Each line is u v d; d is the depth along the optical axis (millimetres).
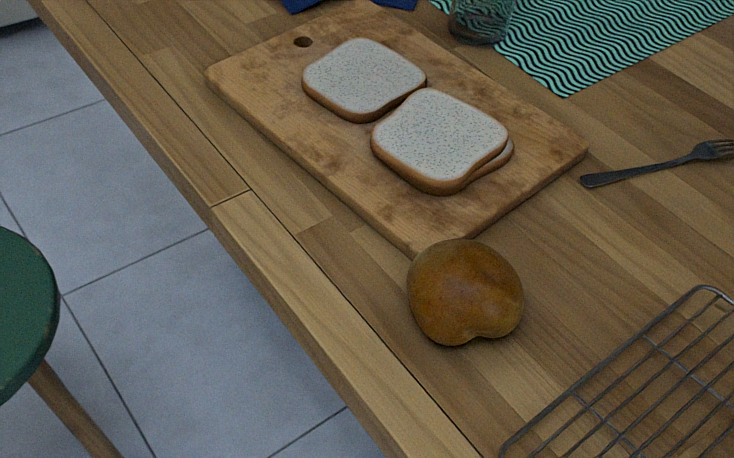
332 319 607
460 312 552
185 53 834
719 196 727
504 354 595
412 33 853
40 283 934
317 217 681
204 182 703
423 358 588
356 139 729
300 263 644
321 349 593
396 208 670
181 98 782
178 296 1722
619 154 760
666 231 693
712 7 946
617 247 677
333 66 783
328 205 692
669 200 720
